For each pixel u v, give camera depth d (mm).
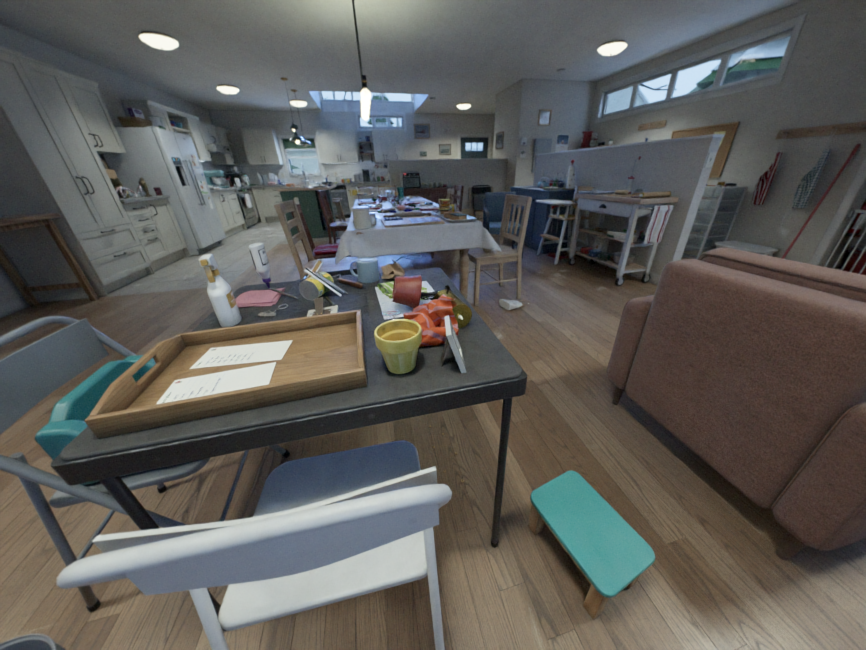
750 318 880
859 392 709
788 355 805
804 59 3016
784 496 861
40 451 1364
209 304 2896
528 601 851
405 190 5545
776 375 837
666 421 1201
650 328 1222
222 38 3473
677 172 2742
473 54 4144
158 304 2927
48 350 778
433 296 950
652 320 1208
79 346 854
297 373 653
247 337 802
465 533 1014
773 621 802
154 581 381
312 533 381
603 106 5613
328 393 600
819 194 3033
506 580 895
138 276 3688
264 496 694
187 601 868
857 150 2766
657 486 1147
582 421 1450
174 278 3676
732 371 951
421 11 3000
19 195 2681
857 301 756
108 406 528
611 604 841
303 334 813
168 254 4186
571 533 855
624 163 3284
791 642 766
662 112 4479
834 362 727
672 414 1169
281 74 4761
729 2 2980
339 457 785
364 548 428
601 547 821
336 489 705
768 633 782
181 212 4458
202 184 4943
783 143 3243
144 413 514
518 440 1357
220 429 527
